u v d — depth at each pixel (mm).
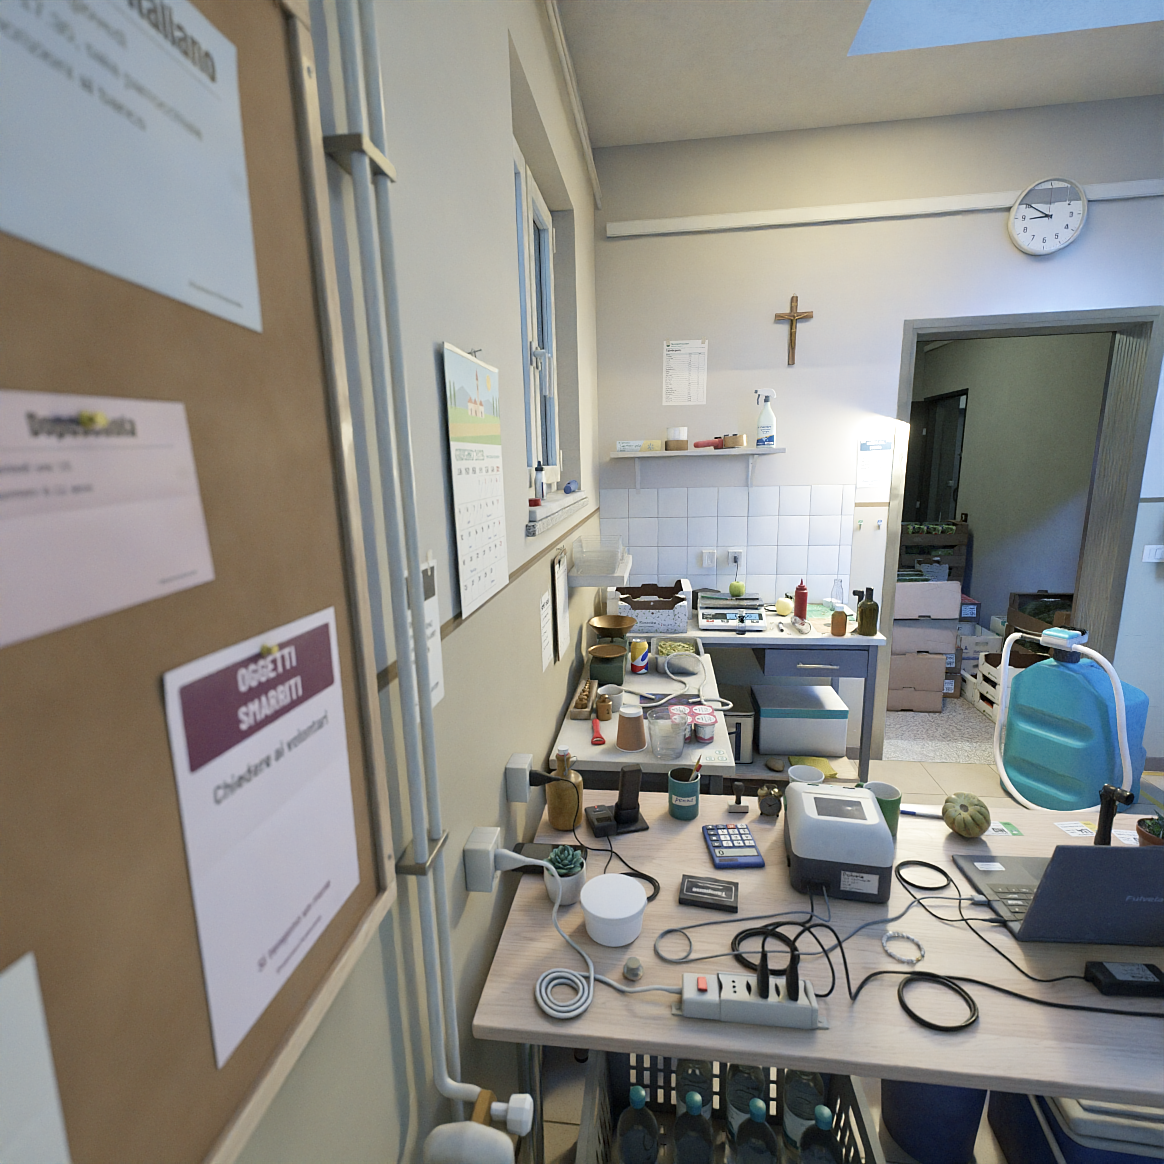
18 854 313
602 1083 1466
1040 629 3888
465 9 1046
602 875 1179
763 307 2922
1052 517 4466
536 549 1628
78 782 344
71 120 340
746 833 1385
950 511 8669
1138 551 2942
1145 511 2903
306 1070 586
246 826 480
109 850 364
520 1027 945
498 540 1211
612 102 2512
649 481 3152
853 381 2940
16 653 311
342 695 624
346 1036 659
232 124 465
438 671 919
